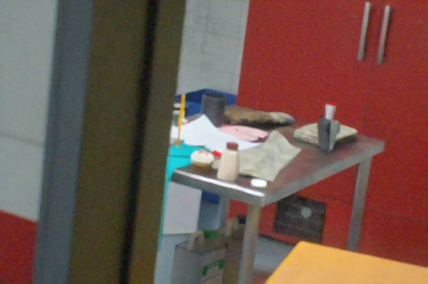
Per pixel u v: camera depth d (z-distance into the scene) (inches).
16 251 58.49
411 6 196.34
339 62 204.50
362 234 207.88
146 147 59.35
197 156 132.30
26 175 57.36
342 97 205.31
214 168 134.04
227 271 161.75
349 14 202.10
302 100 209.23
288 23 208.11
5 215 58.46
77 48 54.11
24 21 55.88
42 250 57.13
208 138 147.59
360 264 120.47
